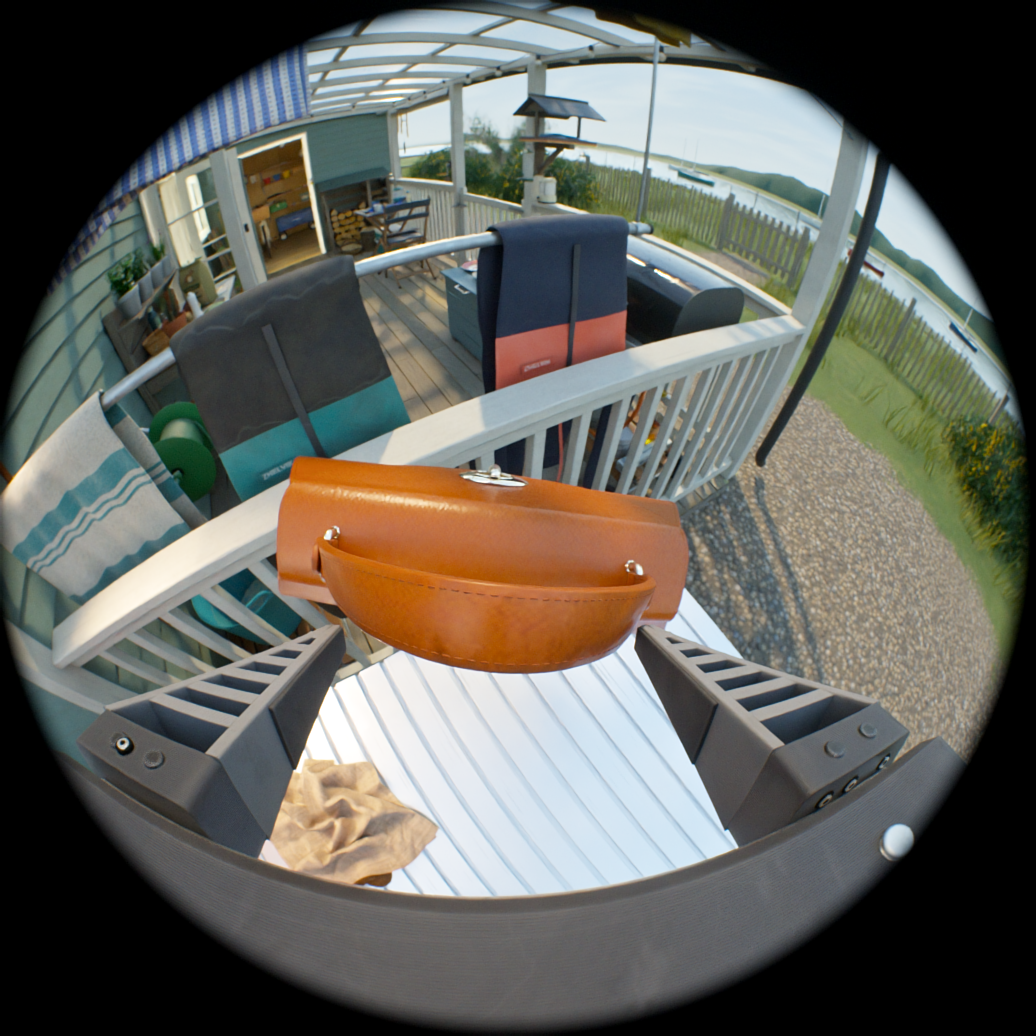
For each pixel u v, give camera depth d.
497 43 0.906
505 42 0.909
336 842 0.419
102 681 0.490
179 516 0.556
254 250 2.630
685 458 1.415
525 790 0.508
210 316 0.390
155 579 0.477
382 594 0.084
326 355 0.536
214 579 0.567
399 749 0.540
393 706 0.581
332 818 0.456
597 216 0.601
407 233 3.096
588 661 0.086
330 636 0.096
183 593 0.537
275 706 0.060
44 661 0.306
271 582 0.668
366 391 0.625
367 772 0.511
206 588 0.567
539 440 0.817
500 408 0.696
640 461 1.625
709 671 0.083
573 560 0.201
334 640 0.097
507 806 0.493
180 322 1.103
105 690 0.486
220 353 0.428
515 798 0.500
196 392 0.444
